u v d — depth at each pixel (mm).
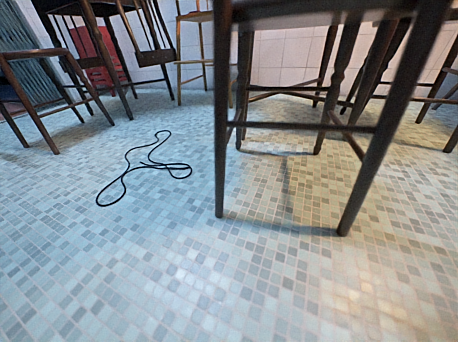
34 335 288
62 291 344
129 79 1547
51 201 568
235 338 273
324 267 350
